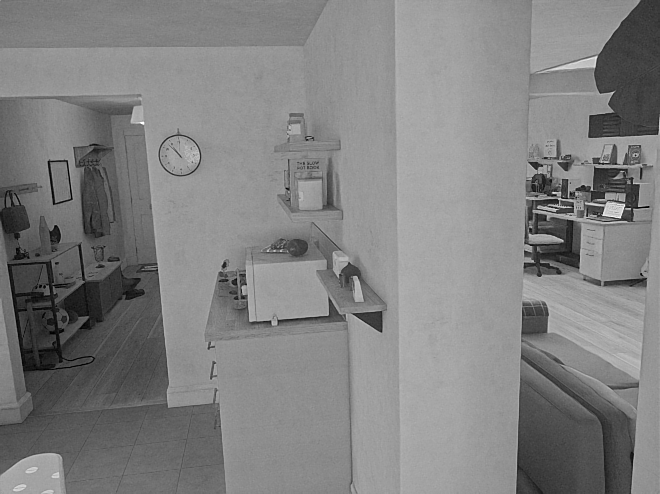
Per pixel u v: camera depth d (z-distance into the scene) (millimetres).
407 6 1345
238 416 2301
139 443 3071
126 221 8052
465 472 1613
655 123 1258
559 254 7331
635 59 1216
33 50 3022
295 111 3305
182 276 3376
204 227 3344
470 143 1434
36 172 4908
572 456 1672
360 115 1808
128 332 5043
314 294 2320
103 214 6537
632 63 1221
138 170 7978
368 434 2016
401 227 1445
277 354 2279
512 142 1452
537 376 1935
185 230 3329
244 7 2348
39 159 4999
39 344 4394
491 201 1472
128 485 2680
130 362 4298
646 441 557
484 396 1577
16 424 3348
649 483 557
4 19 2400
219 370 2251
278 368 2291
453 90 1401
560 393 1802
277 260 2326
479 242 1488
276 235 3423
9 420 3349
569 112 7455
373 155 1661
